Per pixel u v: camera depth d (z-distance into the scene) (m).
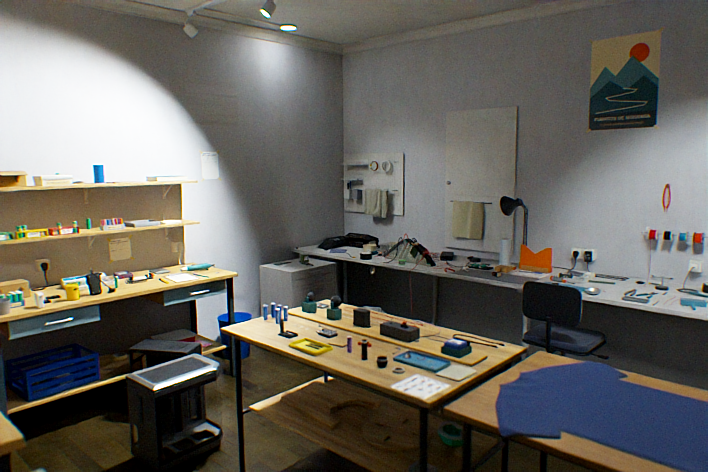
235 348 2.575
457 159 4.454
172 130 4.012
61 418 3.315
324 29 4.502
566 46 3.786
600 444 1.507
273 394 3.627
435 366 2.072
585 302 3.898
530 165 4.061
